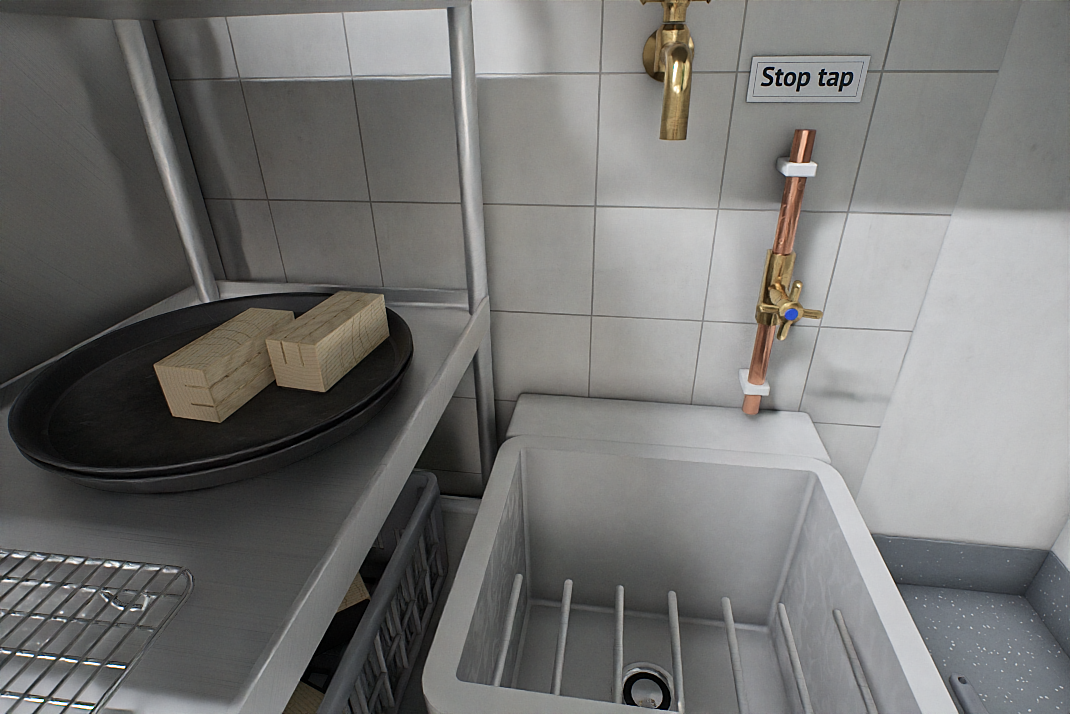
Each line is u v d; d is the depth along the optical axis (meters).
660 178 0.675
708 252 0.708
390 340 0.592
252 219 0.782
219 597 0.322
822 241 0.680
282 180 0.749
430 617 0.676
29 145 0.541
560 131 0.667
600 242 0.723
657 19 0.598
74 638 0.280
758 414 0.783
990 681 0.763
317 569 0.312
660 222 0.699
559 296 0.767
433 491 0.659
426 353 0.591
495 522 0.607
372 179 0.729
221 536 0.365
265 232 0.789
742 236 0.692
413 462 0.447
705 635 0.801
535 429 0.759
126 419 0.463
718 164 0.657
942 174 0.626
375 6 0.509
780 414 0.783
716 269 0.716
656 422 0.770
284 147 0.727
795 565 0.721
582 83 0.639
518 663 0.767
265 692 0.263
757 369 0.724
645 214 0.697
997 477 0.797
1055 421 0.744
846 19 0.573
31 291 0.552
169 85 0.703
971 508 0.828
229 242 0.805
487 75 0.650
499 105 0.663
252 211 0.777
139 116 0.663
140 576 0.336
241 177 0.755
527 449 0.726
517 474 0.708
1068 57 0.560
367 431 0.467
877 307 0.708
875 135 0.618
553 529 0.784
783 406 0.794
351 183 0.736
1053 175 0.611
